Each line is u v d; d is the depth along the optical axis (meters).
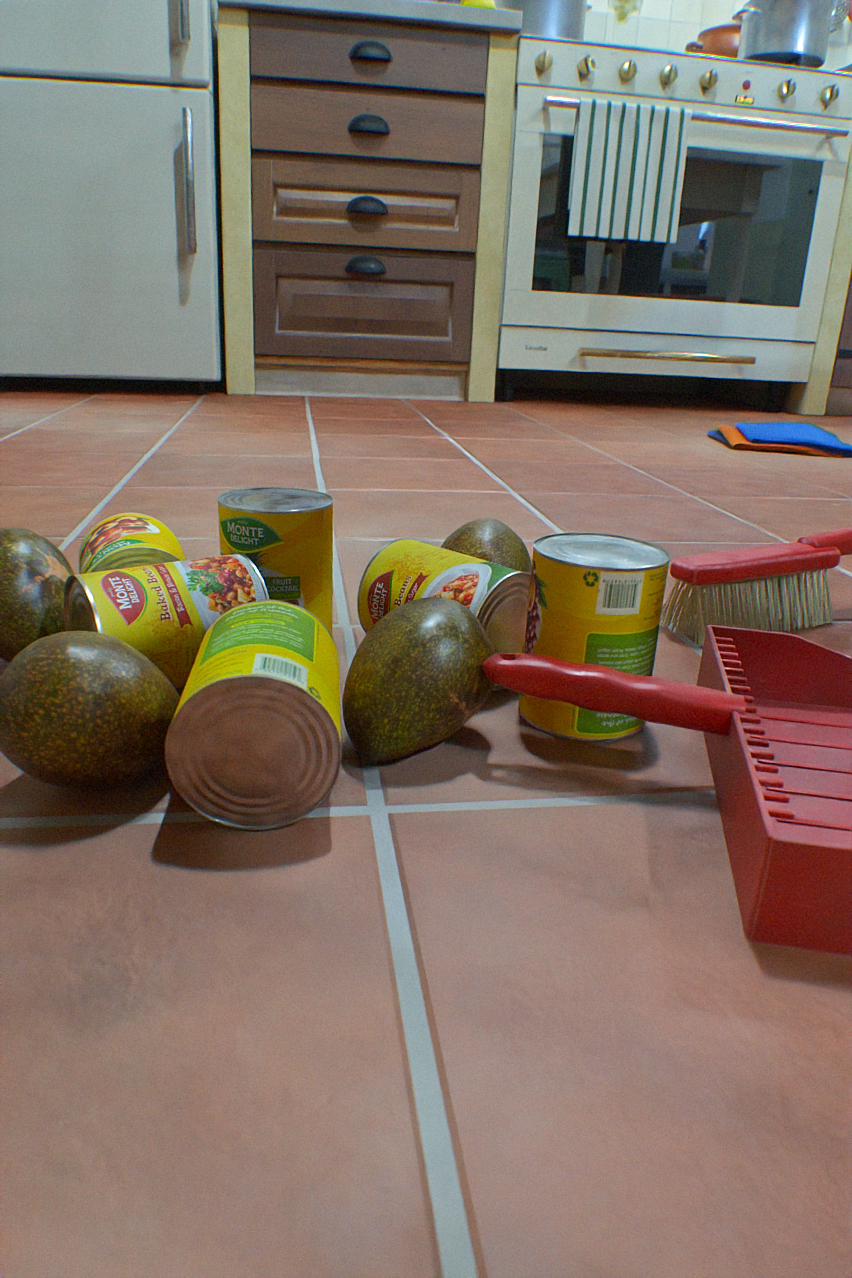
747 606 0.667
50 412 1.761
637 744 0.489
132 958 0.312
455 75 2.016
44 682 0.371
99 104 1.865
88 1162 0.235
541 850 0.388
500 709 0.525
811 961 0.326
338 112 2.009
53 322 2.009
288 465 1.282
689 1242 0.222
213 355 2.089
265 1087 0.262
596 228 2.110
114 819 0.398
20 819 0.394
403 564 0.559
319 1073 0.268
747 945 0.333
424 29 1.973
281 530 0.542
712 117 2.063
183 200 1.959
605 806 0.426
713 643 0.511
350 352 2.209
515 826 0.405
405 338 2.217
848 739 0.499
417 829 0.399
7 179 1.890
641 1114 0.259
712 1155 0.247
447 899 0.353
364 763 0.458
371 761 0.461
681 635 0.659
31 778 0.424
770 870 0.322
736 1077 0.273
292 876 0.362
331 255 2.120
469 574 0.530
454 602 0.465
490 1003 0.300
